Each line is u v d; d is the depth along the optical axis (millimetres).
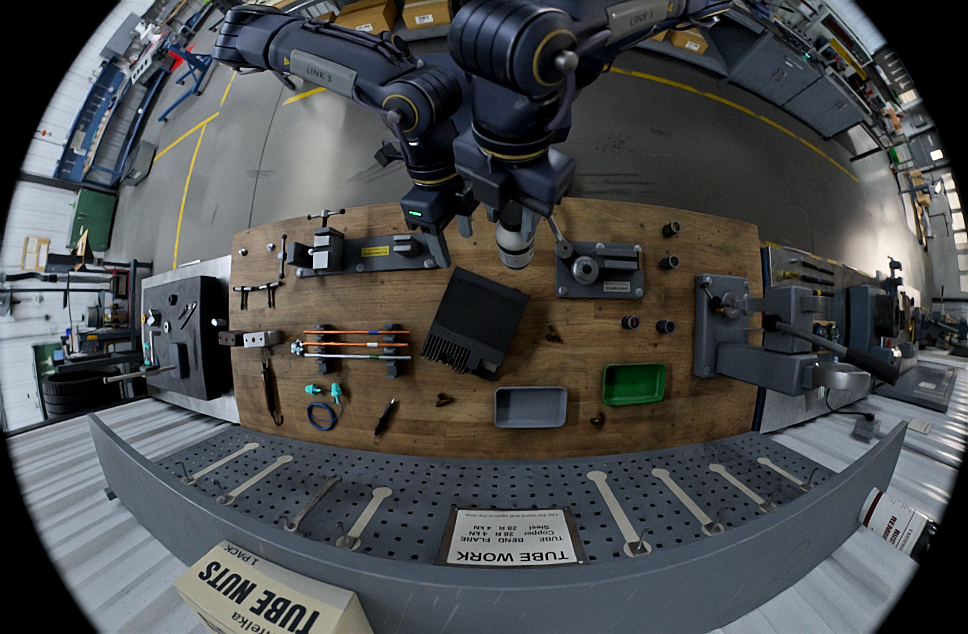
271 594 133
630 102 1484
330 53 188
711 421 693
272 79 1587
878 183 1201
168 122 1673
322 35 178
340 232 679
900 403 396
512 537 411
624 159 1516
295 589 148
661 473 562
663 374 670
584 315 697
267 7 144
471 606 161
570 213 685
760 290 663
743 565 149
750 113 1403
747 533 154
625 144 1509
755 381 479
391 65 206
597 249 631
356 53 192
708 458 582
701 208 1504
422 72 213
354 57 194
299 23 168
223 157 1646
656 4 115
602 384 692
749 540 148
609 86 1483
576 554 357
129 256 1783
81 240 830
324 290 726
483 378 705
